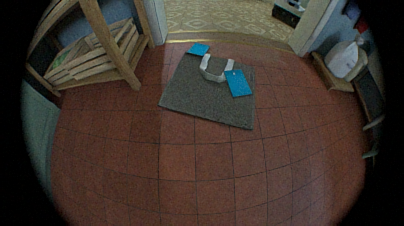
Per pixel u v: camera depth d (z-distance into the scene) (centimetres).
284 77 63.7
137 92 54.2
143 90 54.8
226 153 42.5
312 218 21.1
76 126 41.8
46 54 32.9
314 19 47.3
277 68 67.3
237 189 35.5
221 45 74.4
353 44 28.3
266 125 48.3
